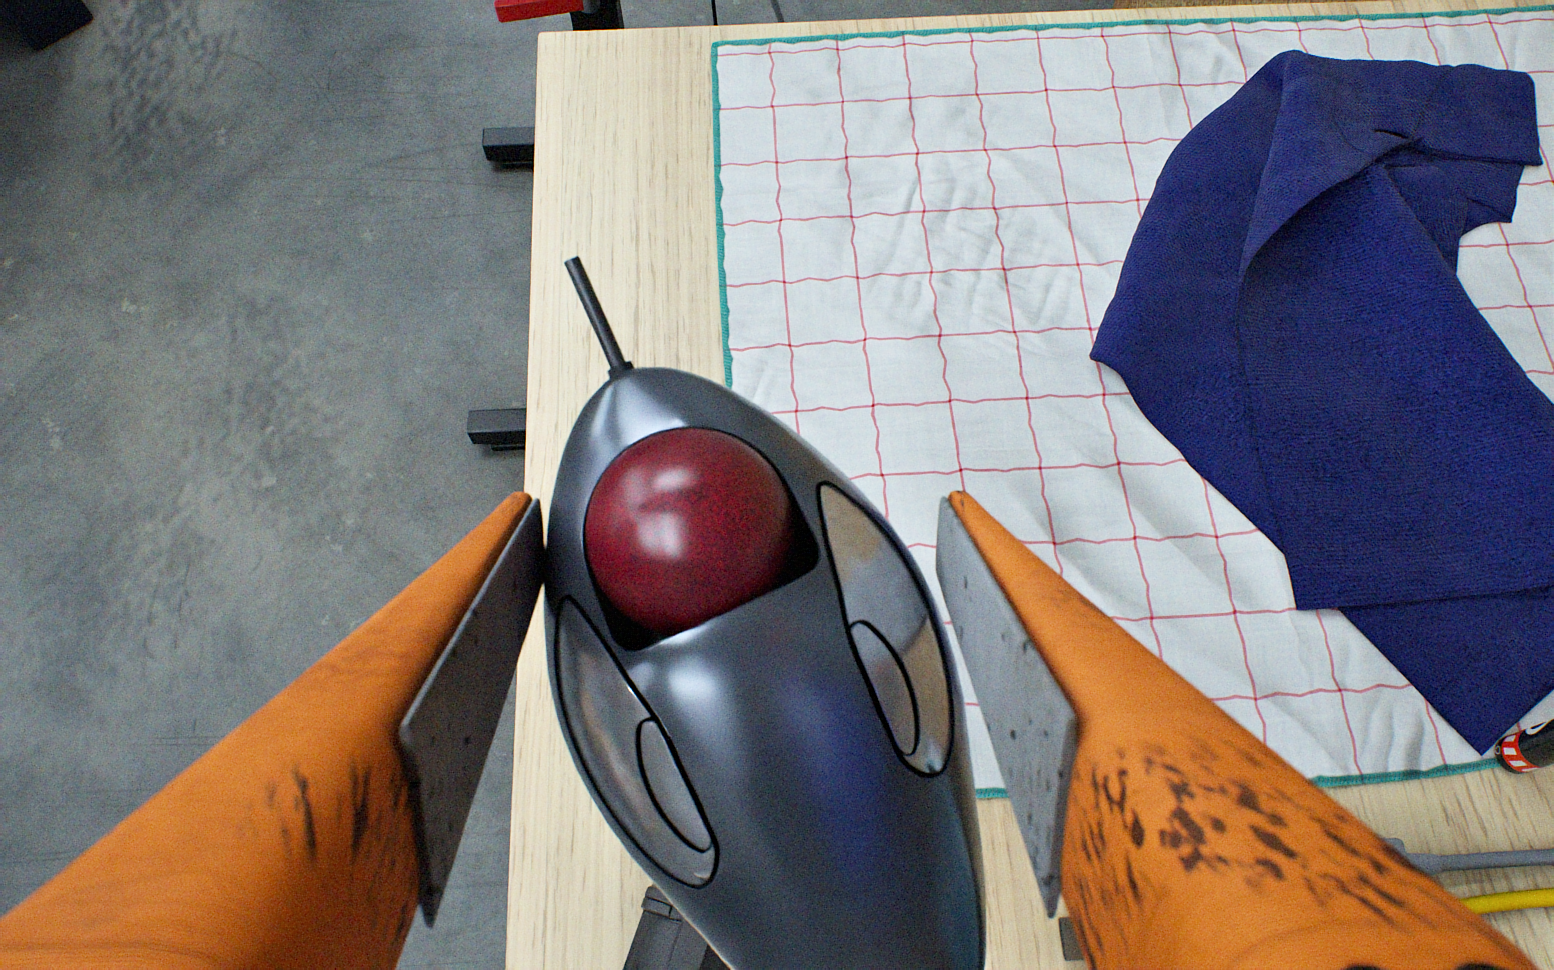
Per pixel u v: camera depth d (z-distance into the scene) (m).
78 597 1.239
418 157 1.490
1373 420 0.468
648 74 0.554
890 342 0.492
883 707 0.150
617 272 0.507
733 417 0.159
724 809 0.148
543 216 0.519
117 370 1.356
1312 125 0.504
